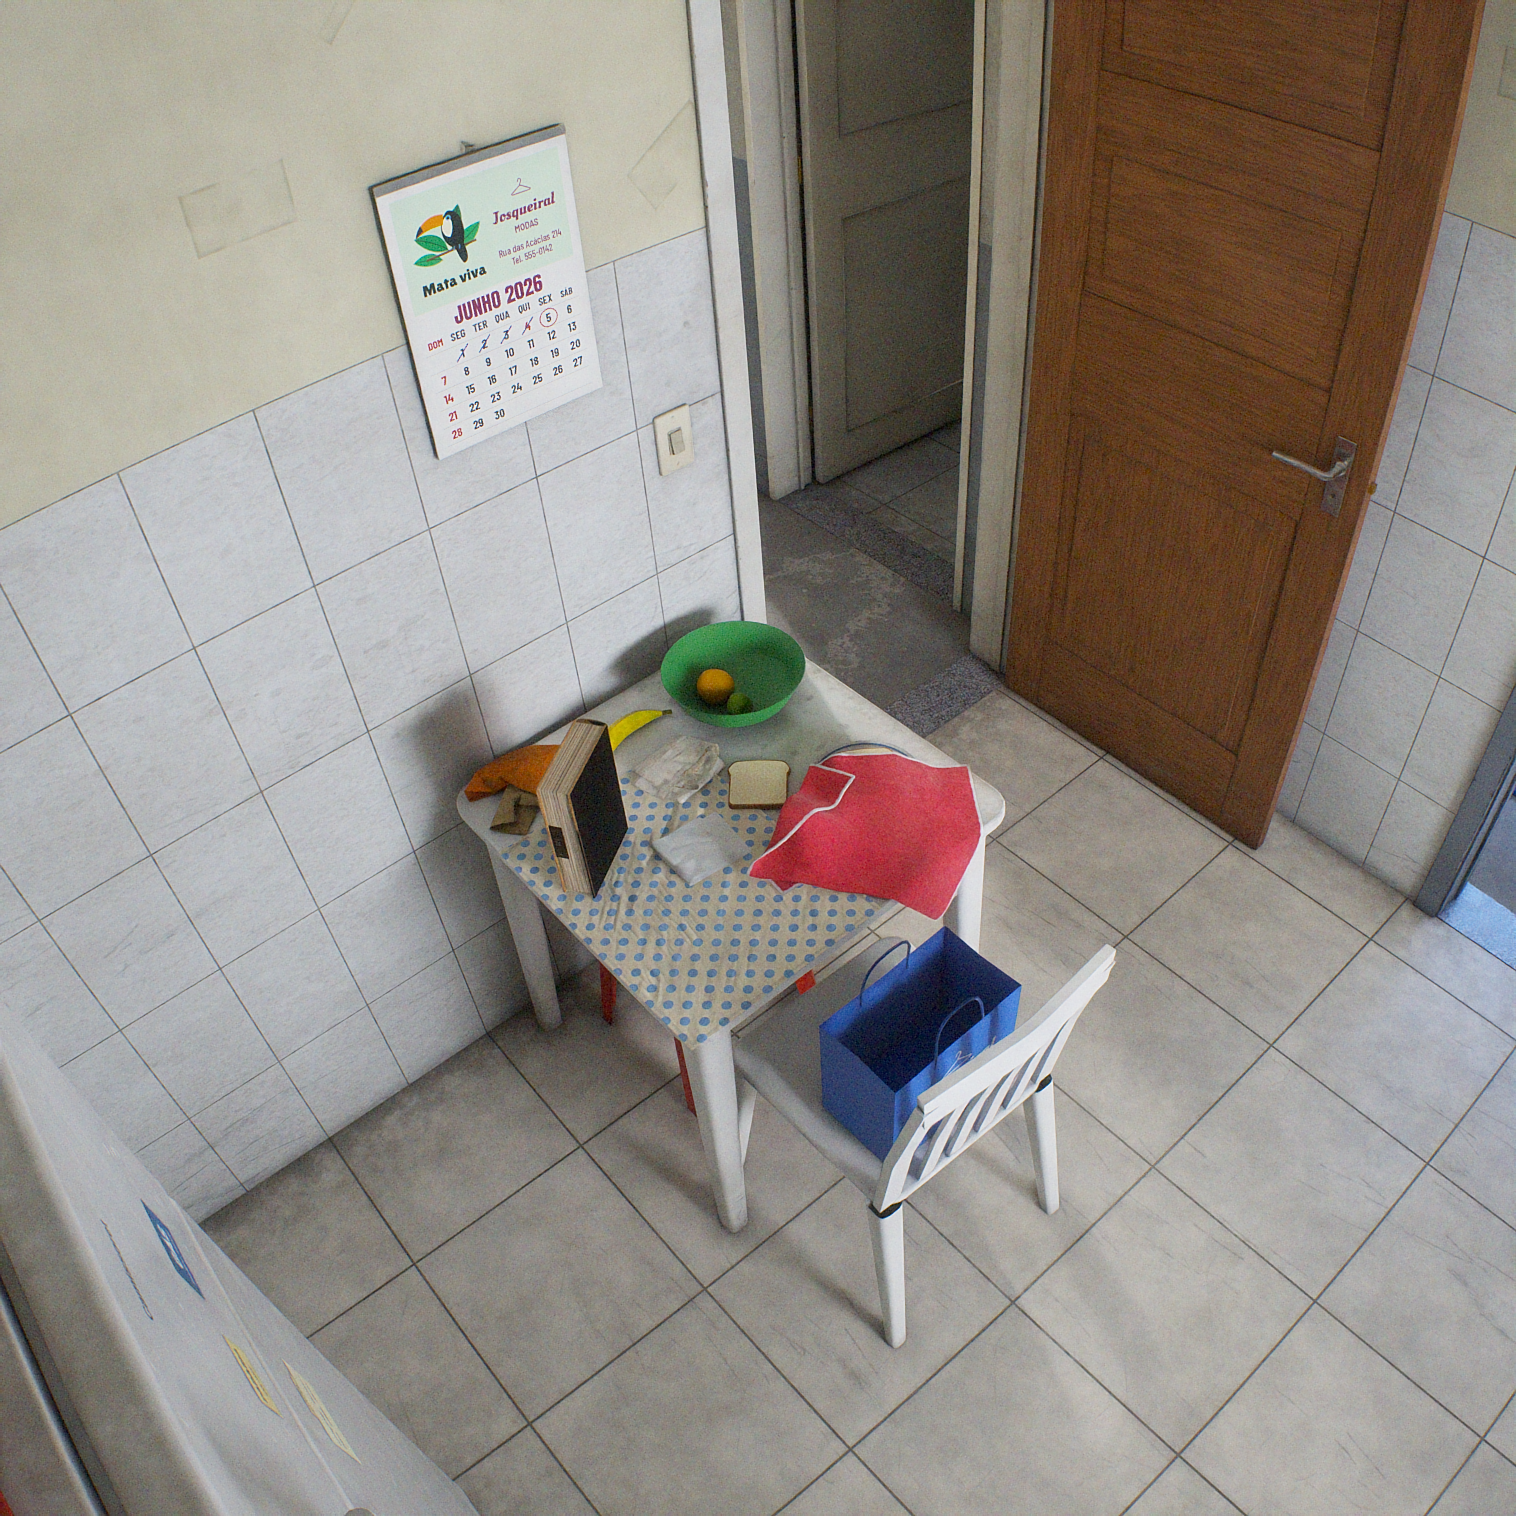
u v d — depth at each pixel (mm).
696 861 2048
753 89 3121
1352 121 1829
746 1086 2147
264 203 1472
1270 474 2335
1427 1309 2101
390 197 1566
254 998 2180
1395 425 2219
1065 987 1670
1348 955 2675
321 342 1630
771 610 3645
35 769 1667
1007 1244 2279
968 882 2207
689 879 2014
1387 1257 2183
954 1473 1989
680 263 1951
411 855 2259
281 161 1456
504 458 1936
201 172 1397
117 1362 642
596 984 2760
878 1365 2135
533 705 2265
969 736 3233
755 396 3834
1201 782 2930
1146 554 2707
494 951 2558
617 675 2369
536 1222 2368
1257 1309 2143
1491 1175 2272
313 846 2093
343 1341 2206
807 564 3792
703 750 2192
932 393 4162
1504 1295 2097
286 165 1463
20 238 1295
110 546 1579
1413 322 1948
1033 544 2978
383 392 1735
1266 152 1979
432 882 2332
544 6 1561
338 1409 1268
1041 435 2771
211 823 1926
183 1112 2203
